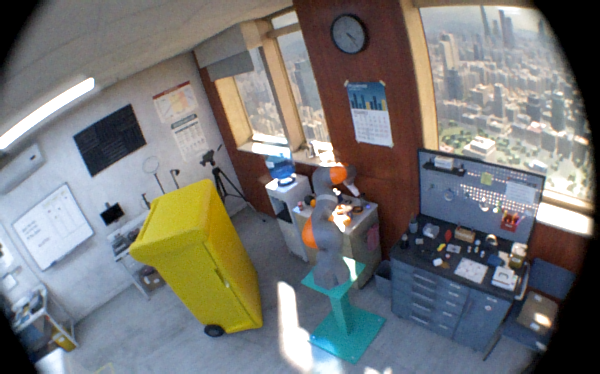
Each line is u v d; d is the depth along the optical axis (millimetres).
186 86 3539
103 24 734
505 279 1150
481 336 1363
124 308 3086
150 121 3331
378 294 2451
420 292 1694
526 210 1222
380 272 2426
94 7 545
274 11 2228
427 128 1721
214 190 2573
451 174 1604
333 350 2059
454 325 1549
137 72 3033
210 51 2911
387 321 2155
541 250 1233
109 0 562
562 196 1147
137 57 1925
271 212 4088
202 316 2347
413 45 1435
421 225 1880
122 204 3290
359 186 2443
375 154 2118
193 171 3905
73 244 2849
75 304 2912
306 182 2825
